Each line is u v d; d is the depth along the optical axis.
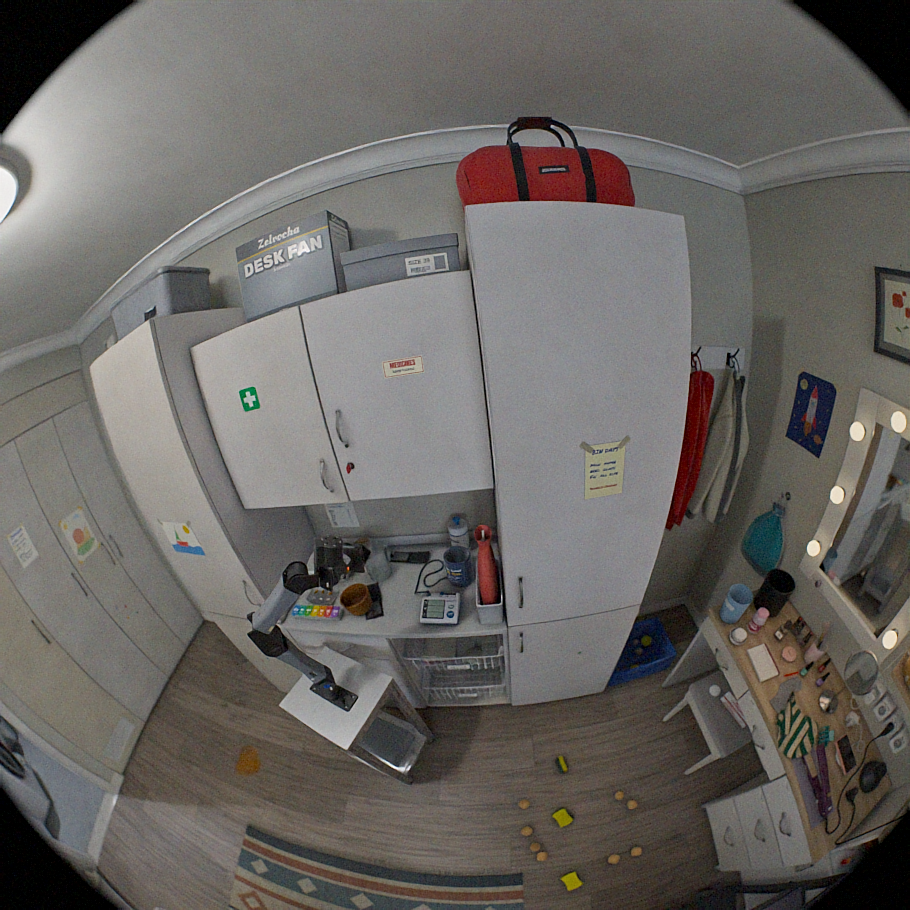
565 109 0.565
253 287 0.818
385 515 1.454
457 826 0.830
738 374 1.037
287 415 0.850
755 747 0.731
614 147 0.729
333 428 0.867
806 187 0.387
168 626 1.613
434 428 0.866
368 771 1.110
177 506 0.842
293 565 0.703
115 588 1.220
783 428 0.936
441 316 0.737
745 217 0.782
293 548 1.294
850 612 0.475
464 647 1.755
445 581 1.268
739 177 0.670
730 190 0.728
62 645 0.620
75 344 0.960
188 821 0.499
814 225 0.451
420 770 1.126
